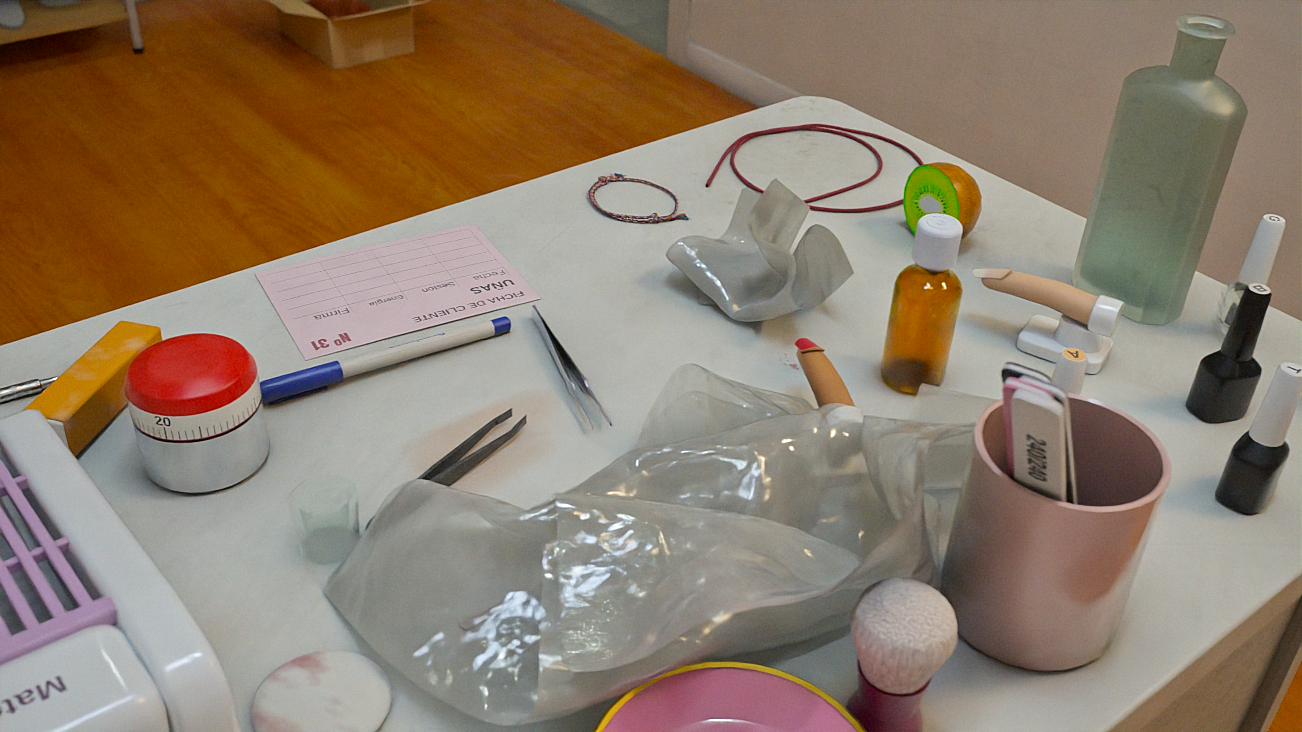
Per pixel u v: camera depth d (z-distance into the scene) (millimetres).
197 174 2537
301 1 2999
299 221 2397
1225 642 587
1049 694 548
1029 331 763
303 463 654
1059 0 2209
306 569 593
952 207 831
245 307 771
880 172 950
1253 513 646
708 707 524
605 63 3078
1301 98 1937
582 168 938
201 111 2776
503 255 832
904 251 855
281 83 2914
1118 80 2171
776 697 523
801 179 936
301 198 2471
